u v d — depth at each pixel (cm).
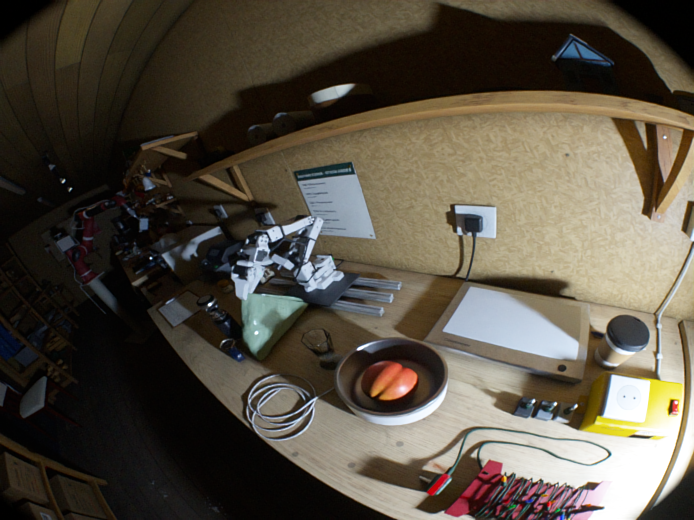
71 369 168.4
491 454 22.3
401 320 53.6
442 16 18.9
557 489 11.1
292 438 33.1
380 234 67.9
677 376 13.6
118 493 57.1
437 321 48.0
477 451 23.4
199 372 51.5
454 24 19.5
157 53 57.1
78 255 161.8
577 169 28.0
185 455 94.3
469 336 41.9
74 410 125.7
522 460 19.3
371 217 65.6
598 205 29.0
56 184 185.4
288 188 76.9
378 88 38.6
